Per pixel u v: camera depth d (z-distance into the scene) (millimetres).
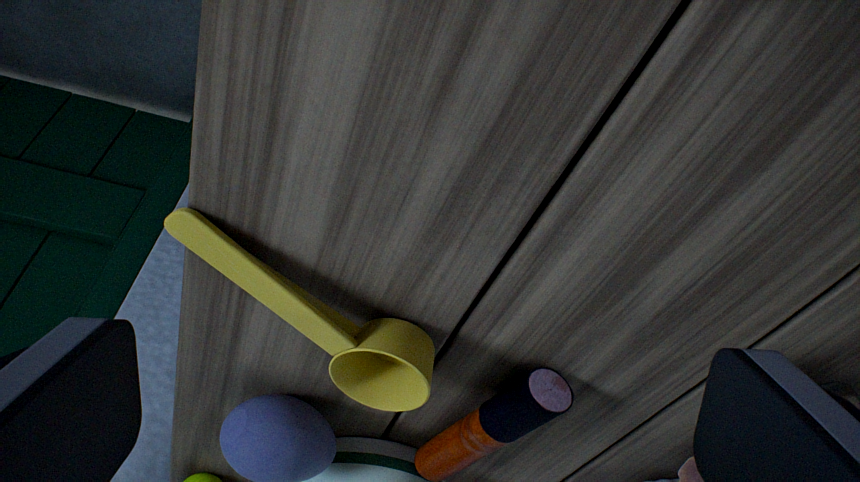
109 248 1028
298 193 289
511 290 333
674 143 253
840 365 363
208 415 472
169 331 877
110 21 1137
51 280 962
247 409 405
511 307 344
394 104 248
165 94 1254
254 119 259
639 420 430
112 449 87
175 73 1215
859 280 306
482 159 266
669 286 321
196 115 260
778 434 77
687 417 421
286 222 304
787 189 267
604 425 439
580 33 220
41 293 944
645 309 337
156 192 1036
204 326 380
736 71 227
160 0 1100
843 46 215
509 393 385
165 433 786
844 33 211
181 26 1137
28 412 66
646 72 231
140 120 1236
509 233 299
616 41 221
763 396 81
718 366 93
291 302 321
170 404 811
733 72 227
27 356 76
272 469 397
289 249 320
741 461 85
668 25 223
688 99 237
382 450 473
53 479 71
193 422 483
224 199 296
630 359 374
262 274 312
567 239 300
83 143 1156
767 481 78
